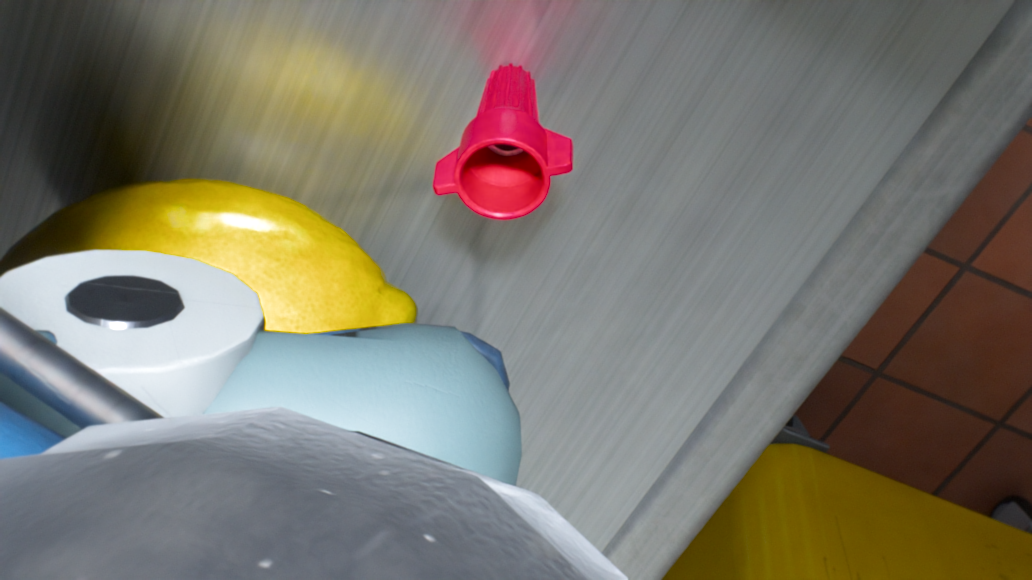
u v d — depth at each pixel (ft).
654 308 1.007
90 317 0.406
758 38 0.879
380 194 0.961
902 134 0.915
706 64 0.892
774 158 0.930
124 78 0.917
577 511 1.130
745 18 0.872
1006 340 4.744
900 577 4.275
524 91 0.871
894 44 0.878
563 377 1.049
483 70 0.901
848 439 5.037
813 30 0.875
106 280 0.429
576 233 0.972
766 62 0.889
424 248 0.985
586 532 1.144
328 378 0.412
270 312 0.829
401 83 0.910
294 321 0.834
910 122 0.909
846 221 0.956
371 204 0.966
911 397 4.910
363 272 0.876
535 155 0.805
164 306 0.419
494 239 0.978
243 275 0.829
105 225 0.847
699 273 0.987
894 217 0.953
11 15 0.894
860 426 4.999
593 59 0.893
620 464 1.098
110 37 0.900
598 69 0.897
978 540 4.638
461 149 0.817
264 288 0.830
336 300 0.852
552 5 0.873
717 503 1.122
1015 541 4.736
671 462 1.104
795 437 4.629
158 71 0.913
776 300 0.998
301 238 0.859
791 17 0.870
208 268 0.450
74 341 0.395
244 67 0.908
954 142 0.917
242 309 0.427
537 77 0.903
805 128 0.915
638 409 1.064
